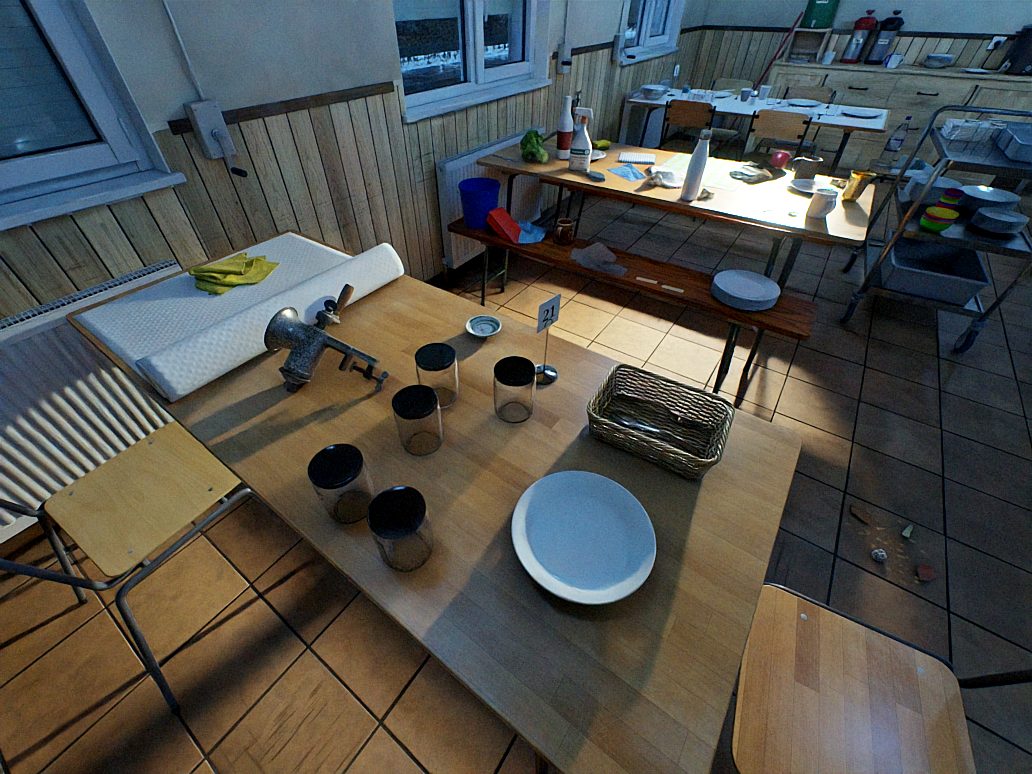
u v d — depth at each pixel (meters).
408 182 2.256
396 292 1.321
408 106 2.184
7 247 1.199
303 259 1.485
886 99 3.928
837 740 0.751
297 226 1.859
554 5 2.633
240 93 1.500
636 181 2.065
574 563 0.686
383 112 1.978
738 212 1.774
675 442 0.857
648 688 0.571
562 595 0.618
